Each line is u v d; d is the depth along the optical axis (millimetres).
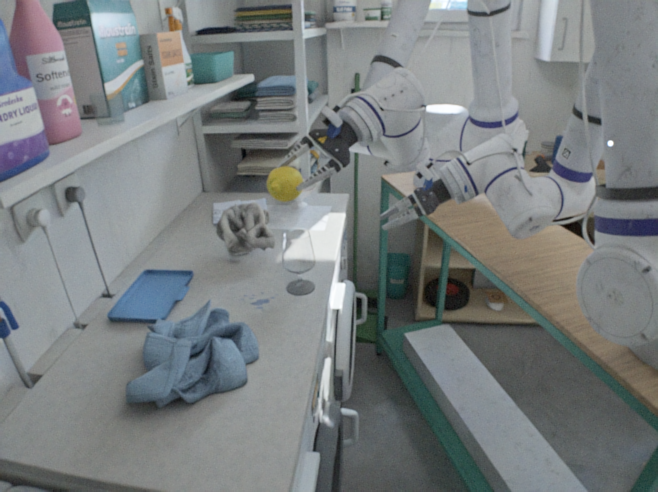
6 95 515
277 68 2227
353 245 2433
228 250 1205
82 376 837
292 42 2158
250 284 1133
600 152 840
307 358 880
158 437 709
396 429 1770
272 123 1645
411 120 927
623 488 1451
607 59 584
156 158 1388
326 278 1149
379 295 1998
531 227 874
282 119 1657
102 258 1118
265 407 767
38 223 839
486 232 1273
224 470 653
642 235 577
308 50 2168
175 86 1094
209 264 1232
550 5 1805
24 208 828
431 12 2037
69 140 717
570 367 2032
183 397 745
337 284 1359
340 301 1277
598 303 654
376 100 866
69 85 700
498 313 2336
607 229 624
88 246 1058
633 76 558
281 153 1854
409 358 1918
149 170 1347
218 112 1678
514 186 878
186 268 1215
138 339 941
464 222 1338
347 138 895
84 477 636
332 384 1374
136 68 966
